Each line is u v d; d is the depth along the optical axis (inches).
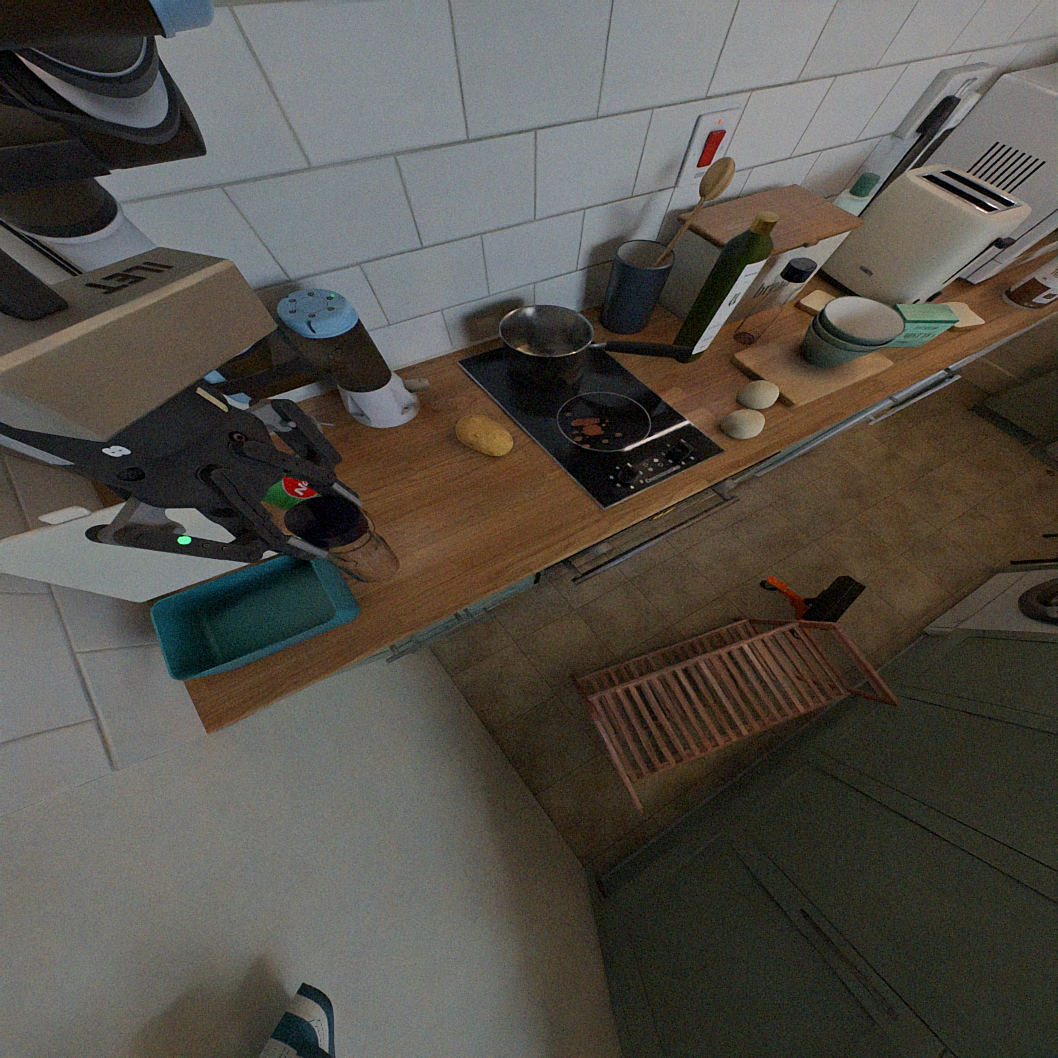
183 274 3.76
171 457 5.77
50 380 2.95
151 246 10.47
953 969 20.60
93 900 10.02
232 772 15.64
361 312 19.73
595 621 52.55
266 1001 11.52
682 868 35.23
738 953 26.40
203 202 13.12
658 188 21.46
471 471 21.51
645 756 46.07
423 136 14.34
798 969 23.91
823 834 31.58
